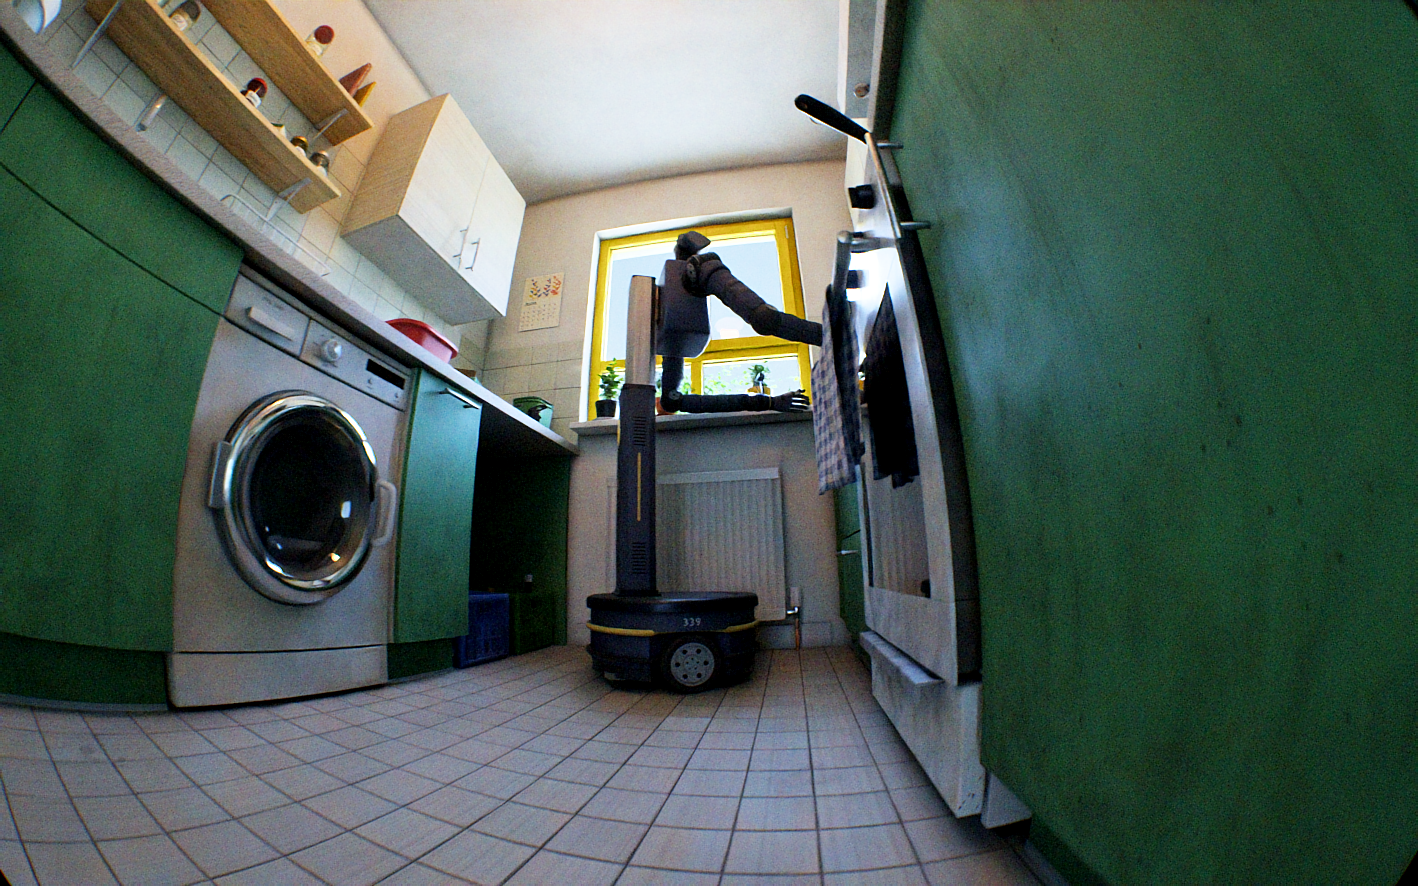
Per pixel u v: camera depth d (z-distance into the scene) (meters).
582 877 0.359
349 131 1.338
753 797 0.569
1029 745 0.272
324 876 0.244
